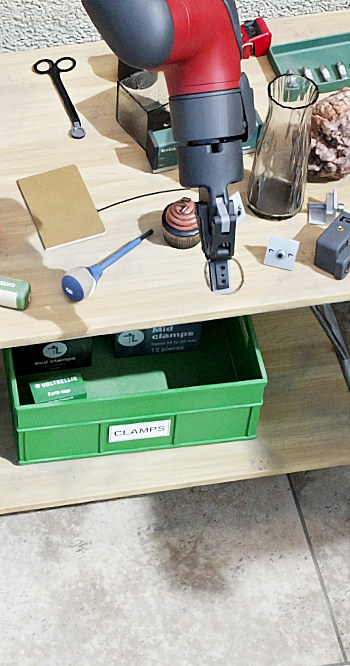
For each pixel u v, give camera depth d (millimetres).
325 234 1929
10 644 2487
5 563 2578
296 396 2481
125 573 2557
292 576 2541
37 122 2144
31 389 2410
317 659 2449
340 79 2140
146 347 2516
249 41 2178
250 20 2305
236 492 2644
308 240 1992
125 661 2460
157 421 2349
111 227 2020
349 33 2200
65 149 2110
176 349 2529
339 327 2852
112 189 2061
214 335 2555
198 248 1991
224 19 1581
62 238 2004
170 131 2044
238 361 2473
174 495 2645
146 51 1505
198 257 1982
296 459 2408
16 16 2232
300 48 2203
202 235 1684
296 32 2235
